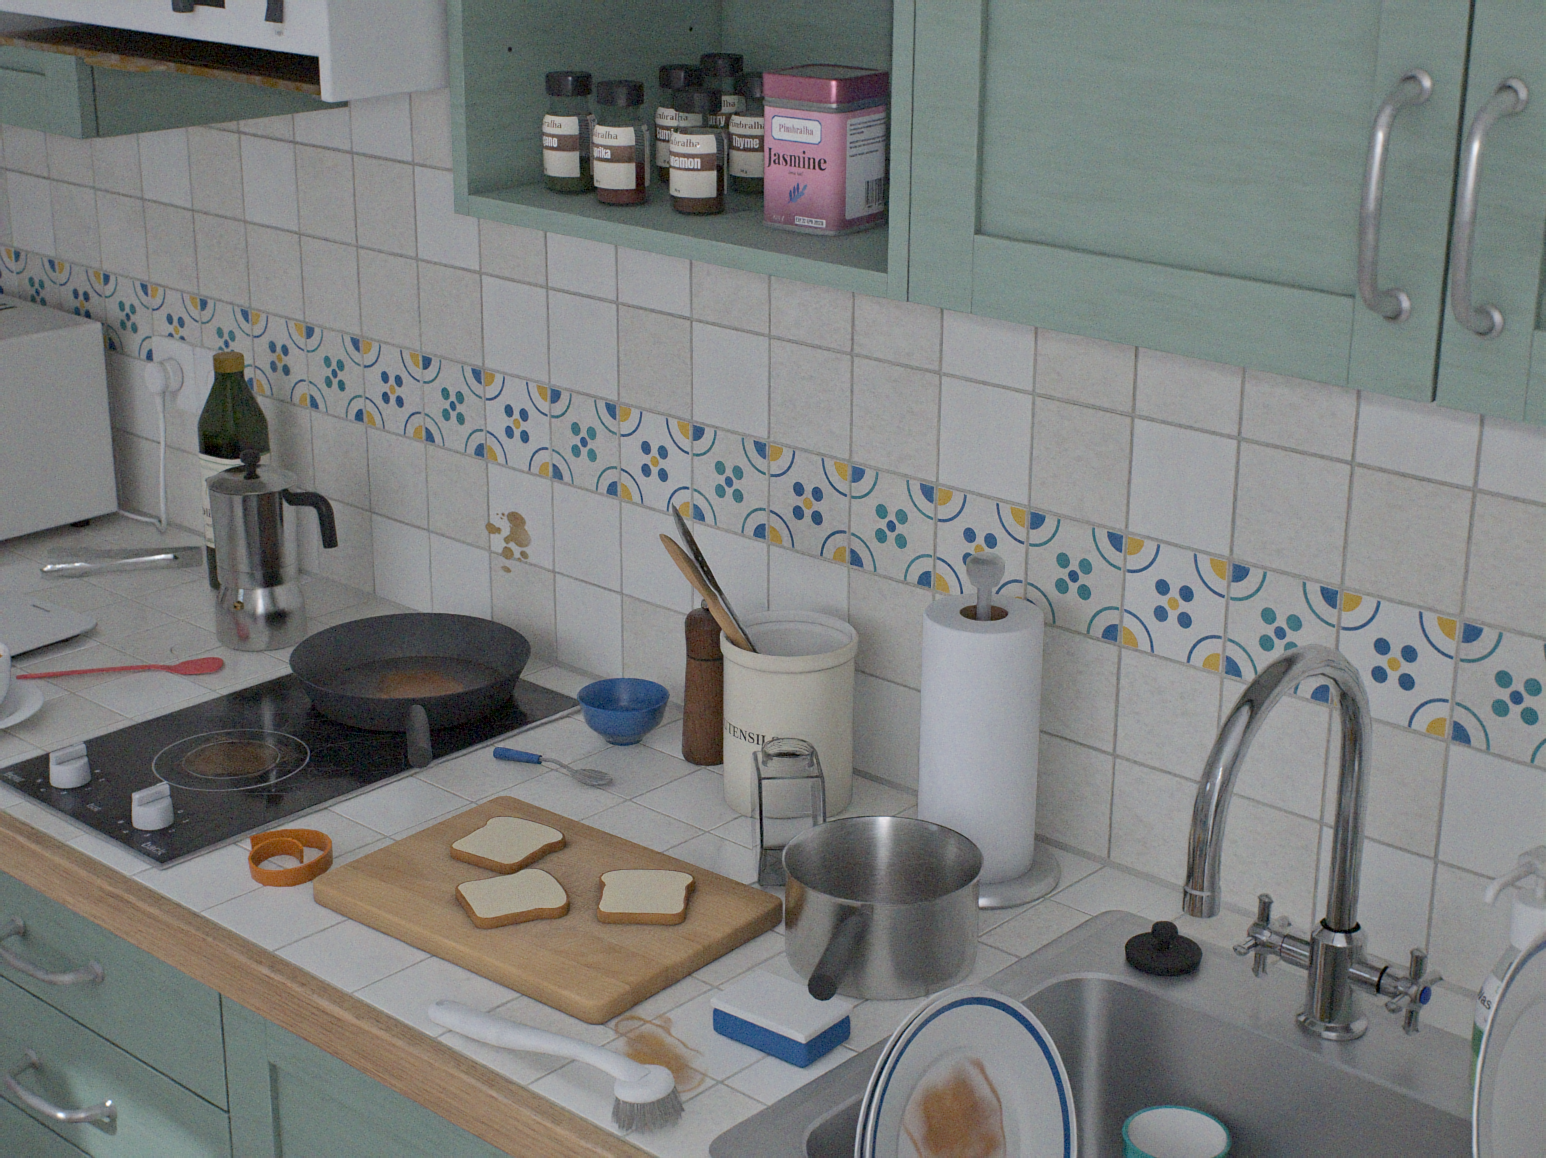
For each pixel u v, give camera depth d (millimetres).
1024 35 1562
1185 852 2030
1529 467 1736
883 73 1809
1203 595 1955
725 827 2155
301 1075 1948
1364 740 1738
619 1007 1832
